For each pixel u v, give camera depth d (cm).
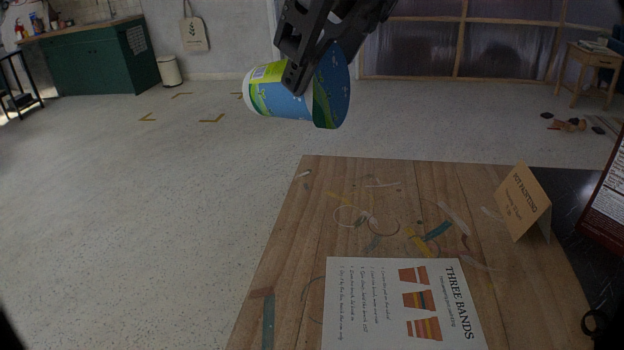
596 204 43.5
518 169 52.5
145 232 160.6
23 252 148.2
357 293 42.3
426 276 43.7
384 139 230.9
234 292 127.1
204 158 223.7
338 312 40.0
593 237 45.1
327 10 16.7
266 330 38.5
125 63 339.1
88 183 204.5
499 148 209.9
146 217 171.1
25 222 170.3
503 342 34.3
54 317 115.5
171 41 373.3
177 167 215.4
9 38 417.0
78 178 210.9
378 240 50.5
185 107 315.2
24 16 389.8
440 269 44.6
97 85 364.5
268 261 48.3
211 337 110.2
